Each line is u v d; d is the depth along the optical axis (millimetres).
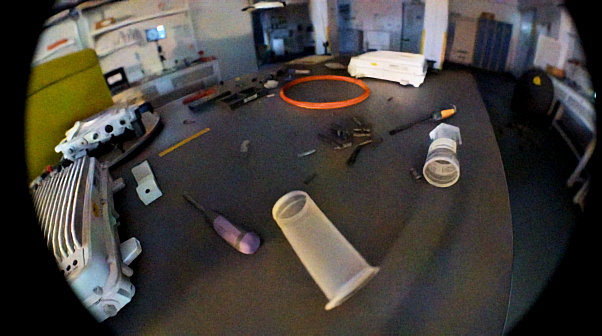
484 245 162
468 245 170
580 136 1043
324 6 4387
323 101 601
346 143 393
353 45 7378
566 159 1042
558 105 1022
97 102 746
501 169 265
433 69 922
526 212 809
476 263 147
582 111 686
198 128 504
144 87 1585
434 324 106
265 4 809
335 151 372
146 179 301
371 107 540
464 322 96
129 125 406
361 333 116
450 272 149
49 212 103
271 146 402
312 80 823
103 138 345
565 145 1227
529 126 1738
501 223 178
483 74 4255
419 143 370
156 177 324
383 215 236
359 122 456
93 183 194
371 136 408
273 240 217
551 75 1282
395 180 290
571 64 1137
